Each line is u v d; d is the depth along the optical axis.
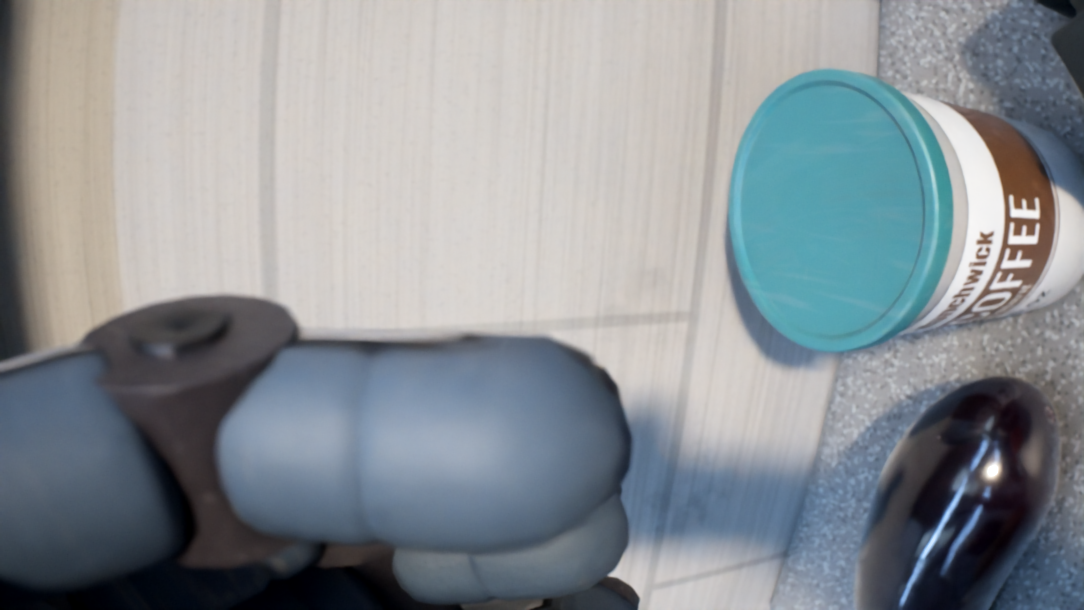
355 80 0.296
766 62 0.356
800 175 0.268
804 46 0.361
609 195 0.352
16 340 0.278
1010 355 0.312
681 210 0.367
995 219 0.224
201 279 0.301
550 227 0.347
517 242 0.344
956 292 0.232
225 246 0.300
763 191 0.291
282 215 0.305
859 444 0.417
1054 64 0.266
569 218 0.349
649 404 0.399
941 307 0.237
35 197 0.263
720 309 0.394
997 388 0.271
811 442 0.454
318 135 0.299
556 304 0.361
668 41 0.336
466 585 0.053
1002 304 0.256
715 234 0.378
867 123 0.232
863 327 0.243
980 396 0.272
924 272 0.213
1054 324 0.286
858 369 0.417
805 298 0.272
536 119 0.328
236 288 0.307
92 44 0.252
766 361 0.418
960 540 0.255
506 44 0.312
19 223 0.264
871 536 0.297
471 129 0.320
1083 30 0.174
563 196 0.344
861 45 0.372
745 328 0.404
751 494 0.451
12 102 0.247
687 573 0.457
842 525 0.429
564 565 0.051
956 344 0.345
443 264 0.336
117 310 0.291
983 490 0.250
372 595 0.054
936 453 0.269
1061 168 0.248
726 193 0.373
